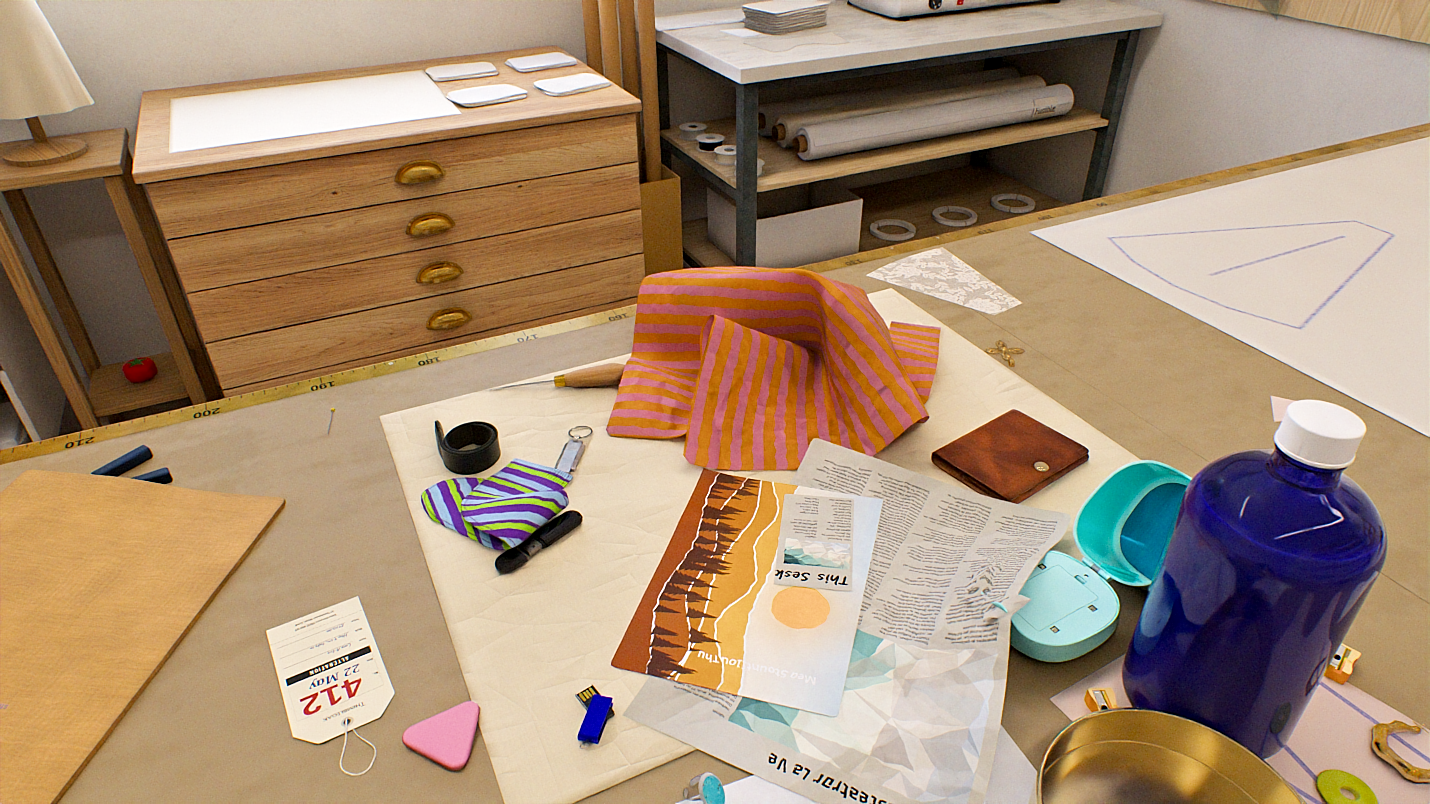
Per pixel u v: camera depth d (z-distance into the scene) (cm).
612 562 66.1
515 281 210.6
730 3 265.3
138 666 58.1
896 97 261.7
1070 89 271.0
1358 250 110.3
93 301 229.1
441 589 64.0
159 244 219.4
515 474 74.3
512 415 81.9
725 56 214.8
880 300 100.1
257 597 63.6
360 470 75.5
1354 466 75.3
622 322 96.5
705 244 274.0
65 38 200.6
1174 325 95.3
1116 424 80.4
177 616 61.6
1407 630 60.6
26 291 191.7
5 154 188.0
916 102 261.7
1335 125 223.1
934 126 252.6
